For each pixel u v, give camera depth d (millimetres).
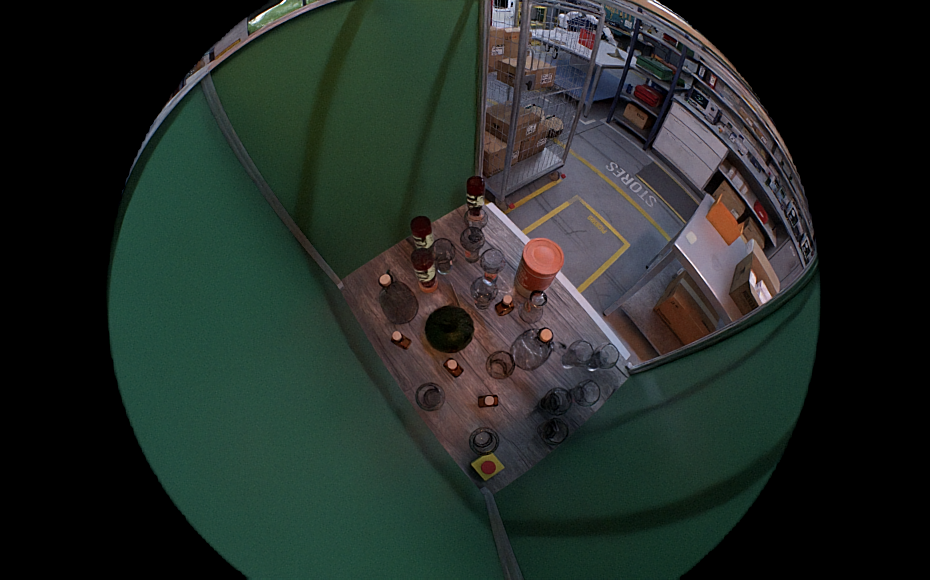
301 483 134
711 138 1608
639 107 2303
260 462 112
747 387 237
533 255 807
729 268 920
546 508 441
